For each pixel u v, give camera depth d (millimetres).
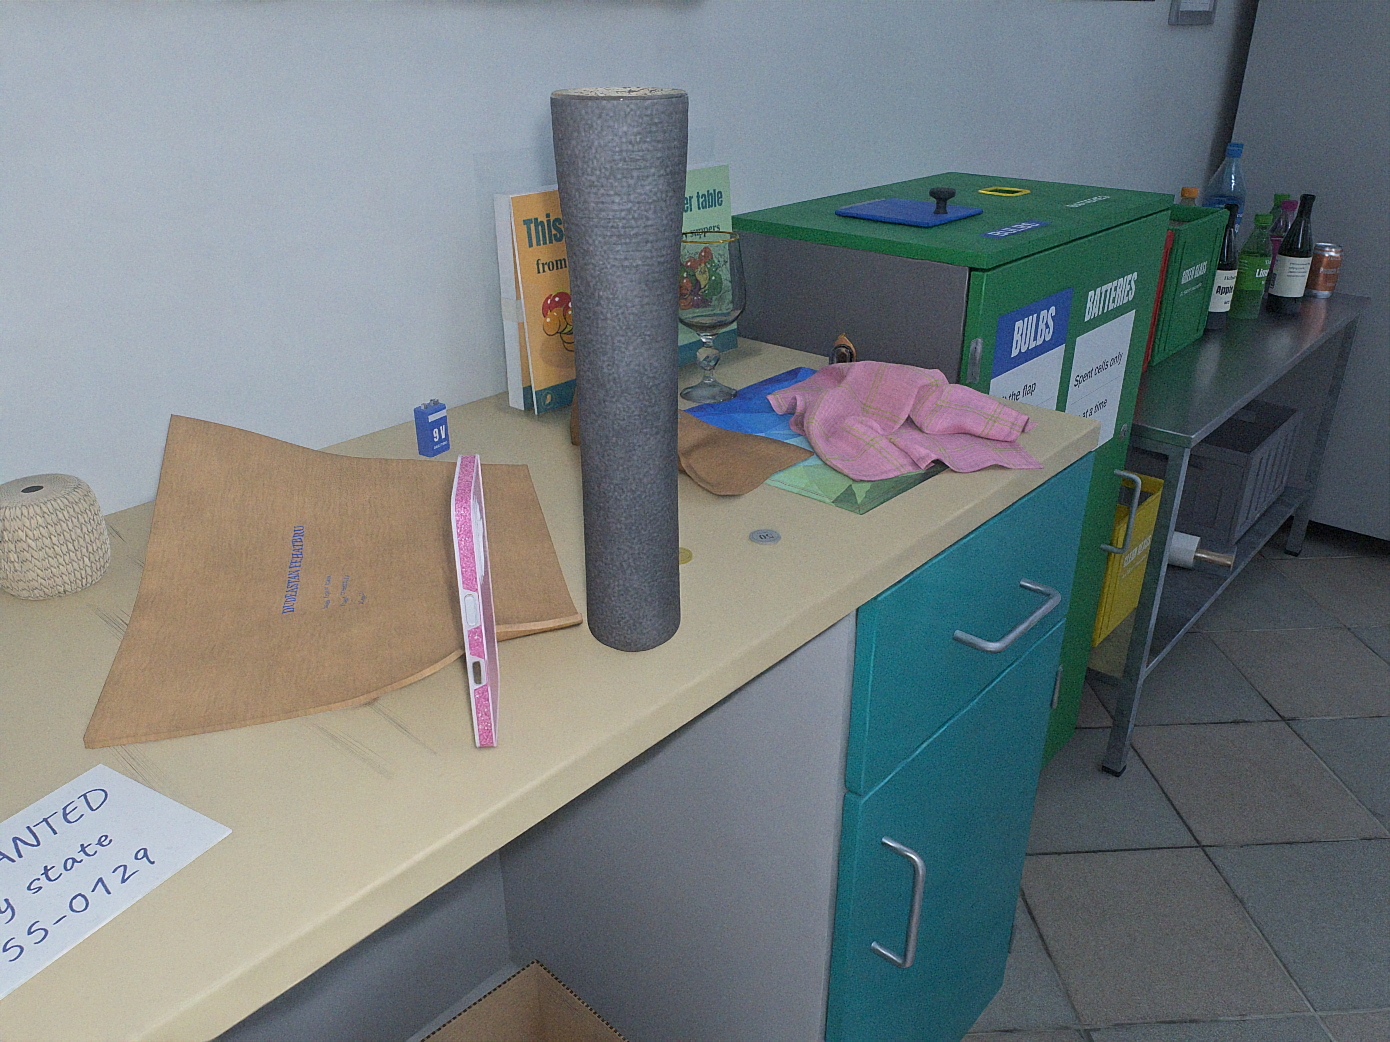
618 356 590
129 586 761
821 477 936
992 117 1785
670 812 1071
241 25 846
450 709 627
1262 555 2732
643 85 1183
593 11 1102
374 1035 1271
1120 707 1888
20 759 584
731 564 791
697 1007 1157
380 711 625
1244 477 2293
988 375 1222
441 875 532
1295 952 1573
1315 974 1537
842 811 921
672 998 1185
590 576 665
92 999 441
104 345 838
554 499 896
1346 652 2314
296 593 741
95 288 821
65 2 751
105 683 641
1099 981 1528
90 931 472
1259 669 2255
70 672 661
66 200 788
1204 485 2362
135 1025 430
